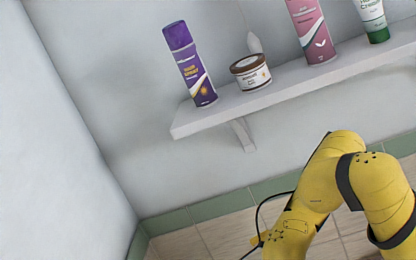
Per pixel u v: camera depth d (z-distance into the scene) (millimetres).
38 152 851
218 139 1048
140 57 988
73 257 842
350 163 692
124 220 1080
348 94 984
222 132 1041
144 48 979
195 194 1108
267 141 1041
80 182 956
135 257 1047
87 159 1015
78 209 914
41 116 900
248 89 881
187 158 1073
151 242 1152
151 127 1049
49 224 809
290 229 883
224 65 981
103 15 958
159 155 1075
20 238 724
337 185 697
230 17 941
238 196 1091
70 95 1034
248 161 1064
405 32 838
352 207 707
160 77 1002
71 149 966
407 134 999
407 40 798
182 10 942
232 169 1075
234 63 909
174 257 1176
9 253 688
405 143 1008
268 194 1083
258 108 852
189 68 885
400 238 681
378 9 821
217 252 1159
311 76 833
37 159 841
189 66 883
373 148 1018
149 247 1133
